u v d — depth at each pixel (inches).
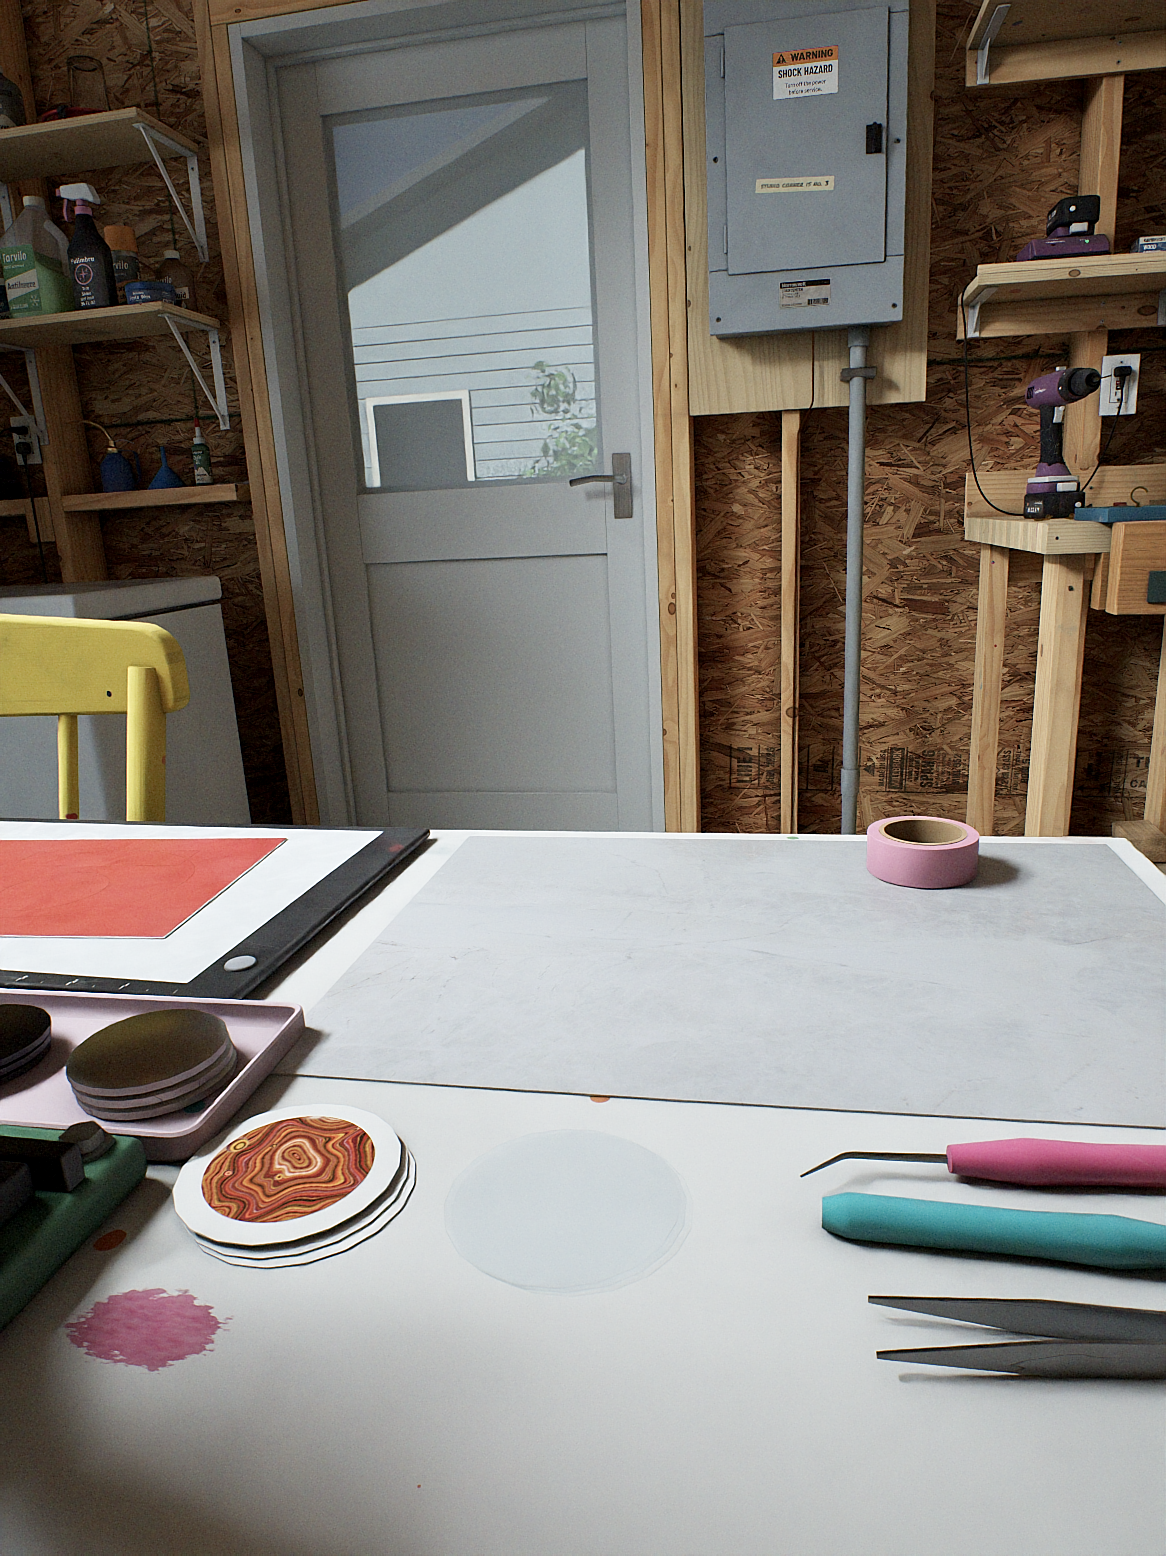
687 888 20.54
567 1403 8.75
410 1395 8.91
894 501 88.33
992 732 81.85
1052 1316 9.08
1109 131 73.24
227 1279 10.42
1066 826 87.74
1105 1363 8.63
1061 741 61.85
